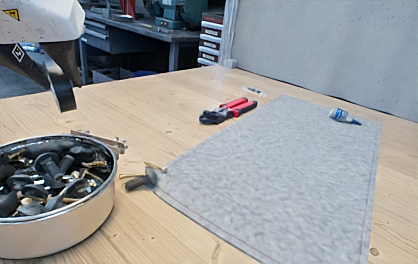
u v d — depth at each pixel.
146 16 2.473
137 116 0.596
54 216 0.240
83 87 0.713
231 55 1.189
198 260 0.290
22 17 0.215
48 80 0.327
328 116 0.720
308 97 0.917
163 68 2.587
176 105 0.687
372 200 0.424
